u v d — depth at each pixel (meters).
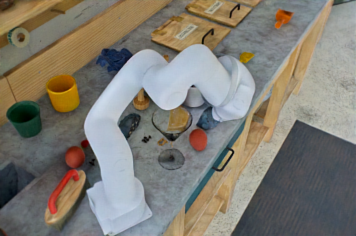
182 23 1.676
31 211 1.005
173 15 1.762
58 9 1.238
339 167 2.252
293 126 2.497
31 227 0.972
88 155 1.147
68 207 0.950
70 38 1.340
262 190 2.123
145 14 1.703
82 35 1.389
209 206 1.887
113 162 0.805
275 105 2.157
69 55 1.372
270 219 1.992
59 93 1.206
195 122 1.259
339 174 2.216
